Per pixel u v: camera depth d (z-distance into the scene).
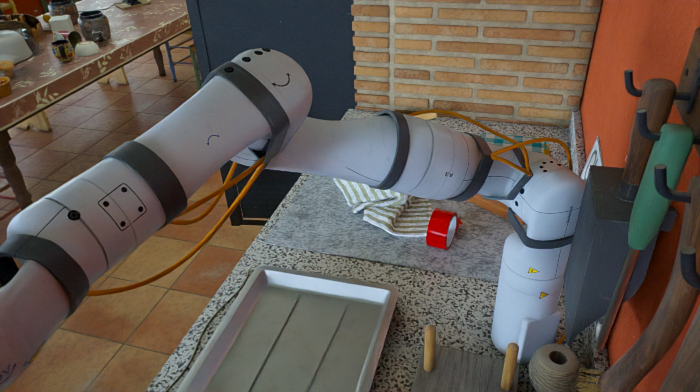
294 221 1.195
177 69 4.781
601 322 0.809
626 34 0.981
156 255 2.589
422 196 0.641
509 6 1.401
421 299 0.980
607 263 0.570
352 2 1.648
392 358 0.872
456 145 0.620
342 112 1.858
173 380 0.854
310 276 1.001
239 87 0.475
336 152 0.590
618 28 1.070
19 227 0.358
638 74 0.842
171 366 0.878
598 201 0.574
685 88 0.537
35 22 3.076
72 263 0.354
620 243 0.555
